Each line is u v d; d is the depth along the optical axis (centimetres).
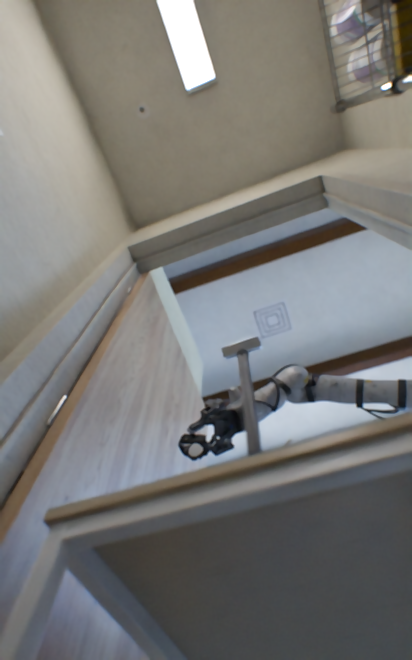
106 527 48.4
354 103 90.7
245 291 552.6
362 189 110.0
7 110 122.6
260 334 584.1
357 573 57.3
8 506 59.0
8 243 101.3
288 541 53.9
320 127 206.0
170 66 194.0
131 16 184.7
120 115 204.6
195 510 46.4
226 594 60.5
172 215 223.6
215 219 161.1
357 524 52.0
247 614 63.2
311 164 202.7
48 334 87.9
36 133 138.0
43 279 112.7
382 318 569.6
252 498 45.3
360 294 552.2
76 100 194.8
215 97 200.1
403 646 67.5
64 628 59.7
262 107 202.0
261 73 194.9
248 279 544.0
